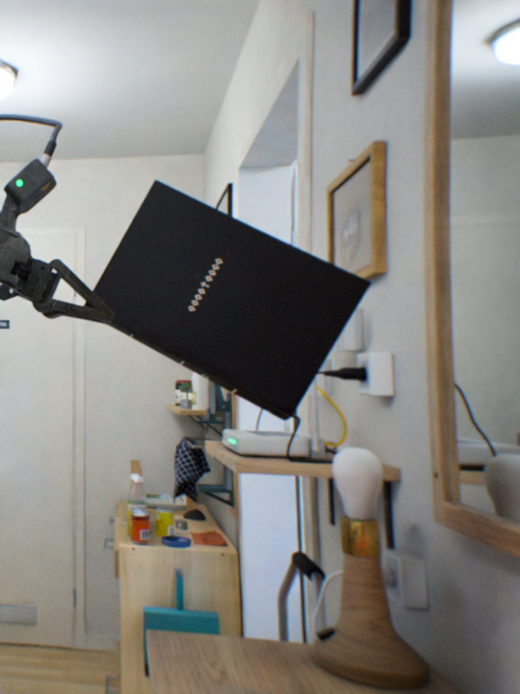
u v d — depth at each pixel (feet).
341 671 3.283
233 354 2.409
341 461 3.431
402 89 3.955
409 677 3.209
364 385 4.091
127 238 2.469
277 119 7.342
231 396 9.255
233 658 3.436
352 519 3.420
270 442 4.230
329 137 5.248
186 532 9.952
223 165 10.560
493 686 3.086
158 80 9.997
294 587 8.501
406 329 3.827
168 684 3.116
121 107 10.925
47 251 13.249
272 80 7.266
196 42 8.947
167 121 11.488
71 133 12.024
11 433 13.106
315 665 3.405
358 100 4.651
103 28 8.598
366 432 4.431
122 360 13.002
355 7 4.585
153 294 2.451
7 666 11.901
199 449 10.524
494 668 3.068
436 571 3.541
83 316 2.606
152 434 12.837
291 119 7.347
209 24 8.529
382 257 4.094
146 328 2.449
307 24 5.795
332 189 4.909
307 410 5.588
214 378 2.421
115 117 11.319
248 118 8.564
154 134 12.061
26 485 13.002
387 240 4.098
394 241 3.998
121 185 13.229
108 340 13.063
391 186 4.059
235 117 9.542
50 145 2.585
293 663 3.414
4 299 2.629
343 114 4.944
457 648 3.372
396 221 3.976
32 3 8.070
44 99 10.642
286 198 8.815
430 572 3.607
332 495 5.115
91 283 13.180
